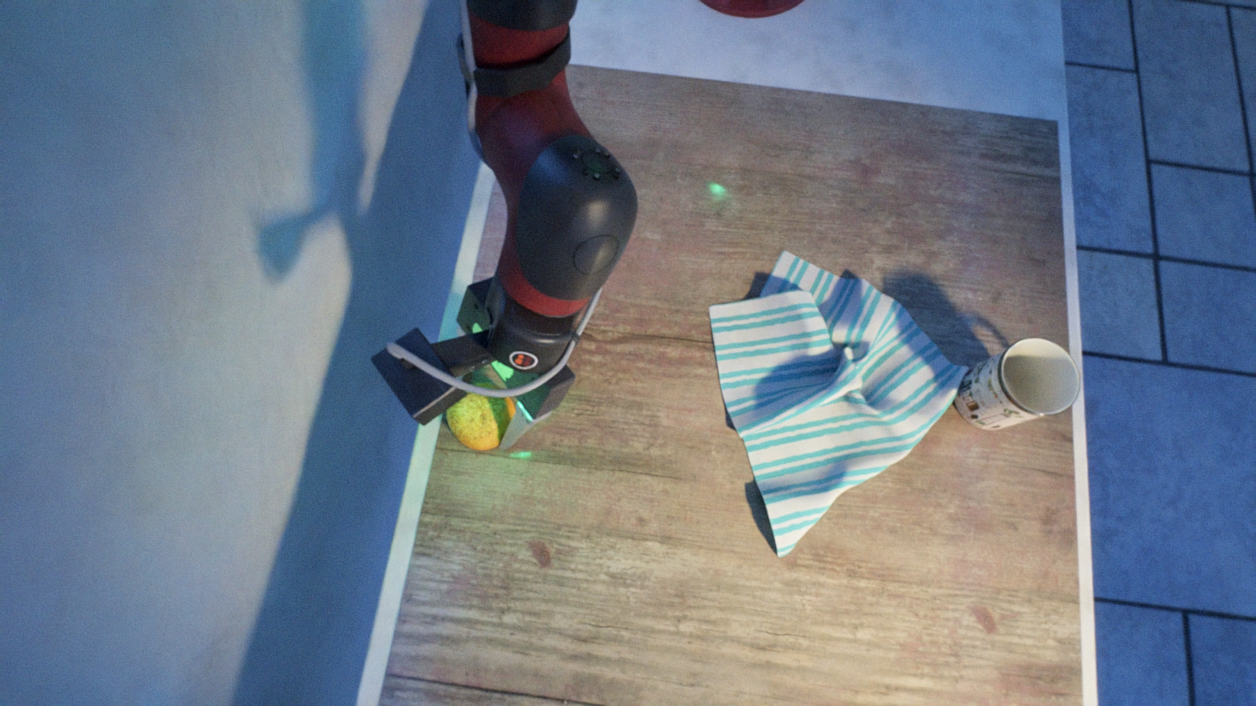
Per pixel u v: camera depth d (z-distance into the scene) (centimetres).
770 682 65.0
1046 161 81.4
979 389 67.1
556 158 45.8
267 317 75.7
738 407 72.1
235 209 66.9
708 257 77.8
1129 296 156.3
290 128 77.0
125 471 56.9
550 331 51.9
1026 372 69.6
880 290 76.6
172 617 67.0
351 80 90.7
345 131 90.6
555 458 71.2
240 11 67.4
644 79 84.8
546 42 48.7
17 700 51.1
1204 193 164.1
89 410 52.7
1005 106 83.7
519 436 68.1
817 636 66.2
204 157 61.8
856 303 73.4
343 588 105.7
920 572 67.9
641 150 81.8
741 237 78.5
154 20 55.3
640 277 77.1
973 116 83.2
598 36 86.8
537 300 51.2
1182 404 149.0
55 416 49.6
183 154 58.8
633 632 66.3
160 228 57.5
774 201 79.8
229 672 79.1
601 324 75.5
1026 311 75.8
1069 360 63.2
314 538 93.5
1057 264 77.5
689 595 67.3
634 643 66.1
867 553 68.4
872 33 86.9
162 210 57.4
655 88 84.4
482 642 66.1
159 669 67.1
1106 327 154.2
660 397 73.1
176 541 64.8
